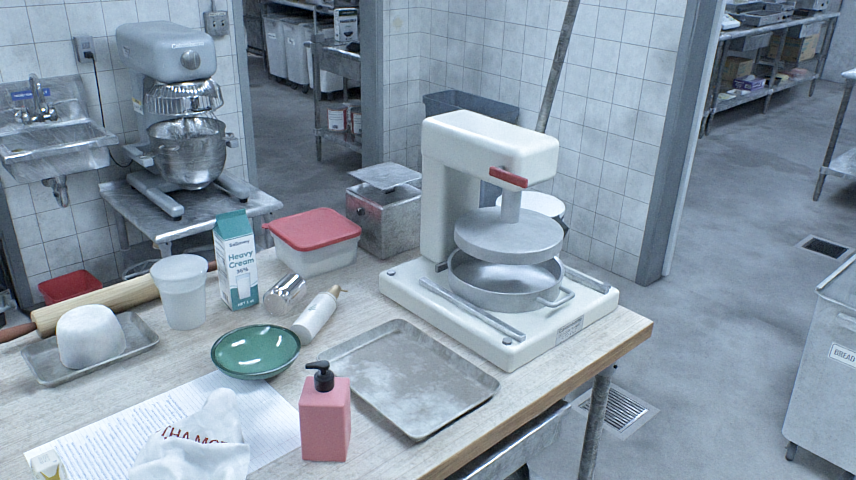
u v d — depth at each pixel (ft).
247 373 4.287
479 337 4.723
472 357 4.785
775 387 9.222
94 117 10.266
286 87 23.508
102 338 4.520
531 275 5.448
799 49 24.401
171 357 4.696
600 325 5.197
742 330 10.468
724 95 20.299
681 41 9.905
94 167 9.372
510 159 4.591
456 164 5.009
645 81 10.543
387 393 4.403
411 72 14.241
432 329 5.089
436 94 13.311
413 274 5.441
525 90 12.373
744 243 13.249
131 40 9.284
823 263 12.568
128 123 10.640
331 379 3.711
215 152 9.709
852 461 7.302
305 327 4.779
